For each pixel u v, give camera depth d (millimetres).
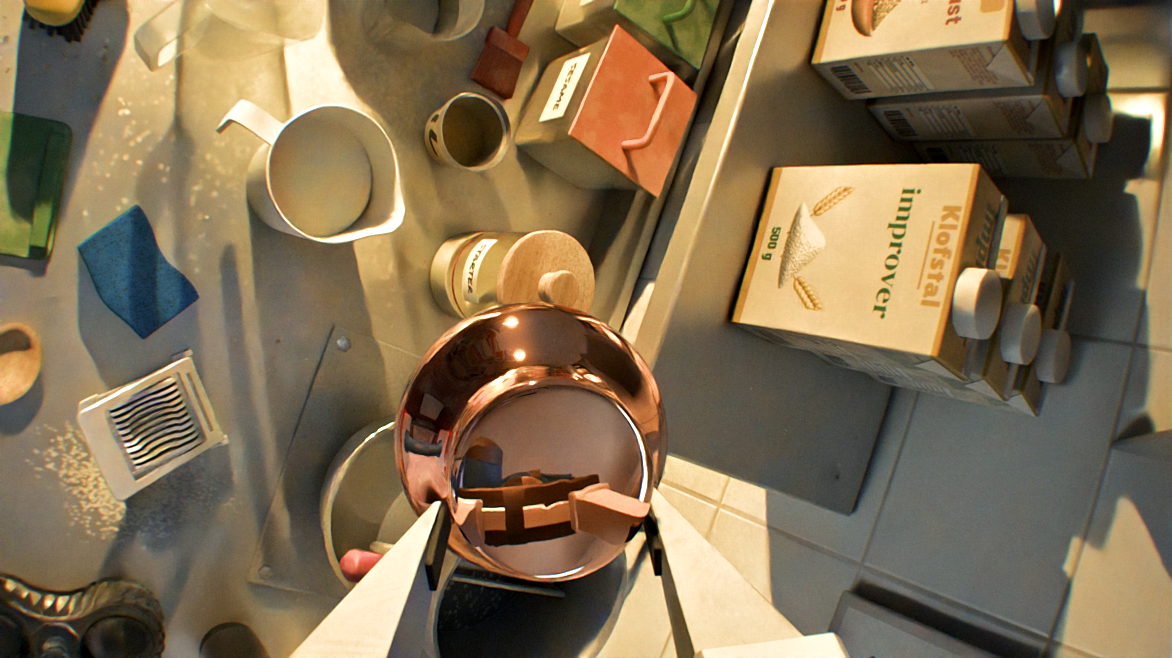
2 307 511
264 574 676
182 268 600
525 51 754
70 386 555
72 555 571
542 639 581
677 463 674
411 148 712
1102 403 399
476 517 173
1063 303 399
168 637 634
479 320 216
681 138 805
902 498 492
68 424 558
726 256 387
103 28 521
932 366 310
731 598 145
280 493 681
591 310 817
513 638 592
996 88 372
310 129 566
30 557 547
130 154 556
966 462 462
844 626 476
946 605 440
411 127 707
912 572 467
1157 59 418
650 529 184
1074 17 366
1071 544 389
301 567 704
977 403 434
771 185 396
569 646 562
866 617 466
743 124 380
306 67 634
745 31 392
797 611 526
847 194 352
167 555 625
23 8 478
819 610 512
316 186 578
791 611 530
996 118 388
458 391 204
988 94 375
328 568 722
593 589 577
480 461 172
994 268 321
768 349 421
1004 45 309
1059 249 451
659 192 740
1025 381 375
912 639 435
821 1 407
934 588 450
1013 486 431
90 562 582
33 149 504
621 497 177
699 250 374
